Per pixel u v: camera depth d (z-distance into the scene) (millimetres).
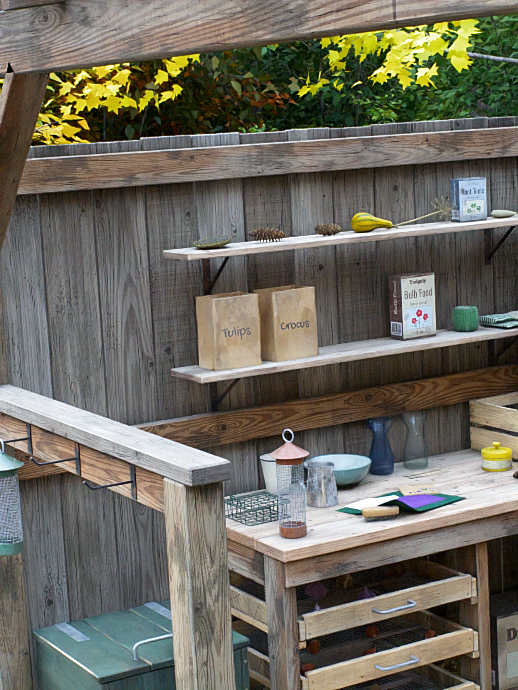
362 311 4435
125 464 3100
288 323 4111
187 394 4169
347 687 4214
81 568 4061
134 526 4129
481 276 4645
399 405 4492
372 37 13731
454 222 4444
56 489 3999
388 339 4390
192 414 4183
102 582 4098
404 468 4429
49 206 3907
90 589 4082
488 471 4337
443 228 4317
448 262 4575
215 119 20790
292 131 4252
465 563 4060
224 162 4110
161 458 2893
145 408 4108
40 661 3907
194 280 4143
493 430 4535
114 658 3676
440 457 4542
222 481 2834
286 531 3761
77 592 4063
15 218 3863
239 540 3858
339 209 4358
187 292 4136
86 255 3974
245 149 4138
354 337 4430
